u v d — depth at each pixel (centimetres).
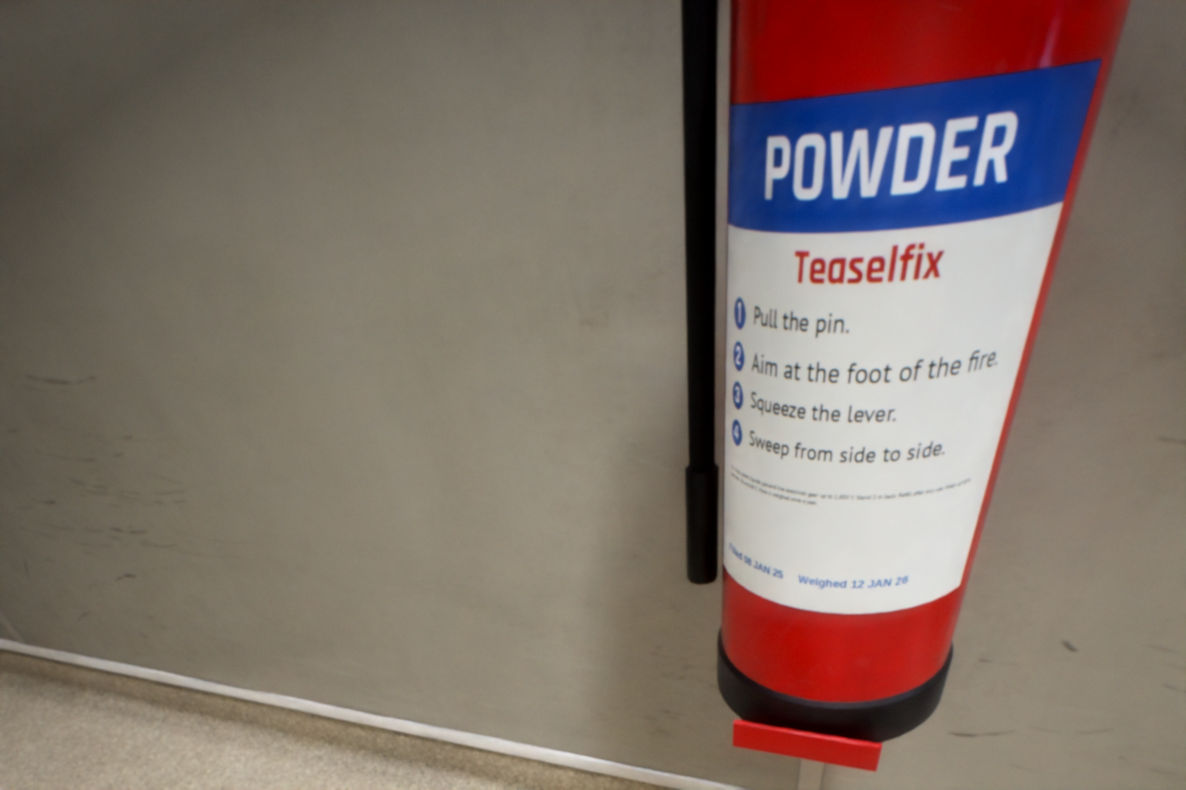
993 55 23.2
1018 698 55.3
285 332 57.3
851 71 24.2
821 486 33.7
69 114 51.8
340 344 56.2
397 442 60.4
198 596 85.5
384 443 61.0
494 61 40.7
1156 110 33.0
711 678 65.1
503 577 66.1
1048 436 43.1
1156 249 36.1
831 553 35.7
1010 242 27.0
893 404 30.5
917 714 43.5
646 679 68.1
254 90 46.3
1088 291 38.1
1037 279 28.8
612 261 45.3
